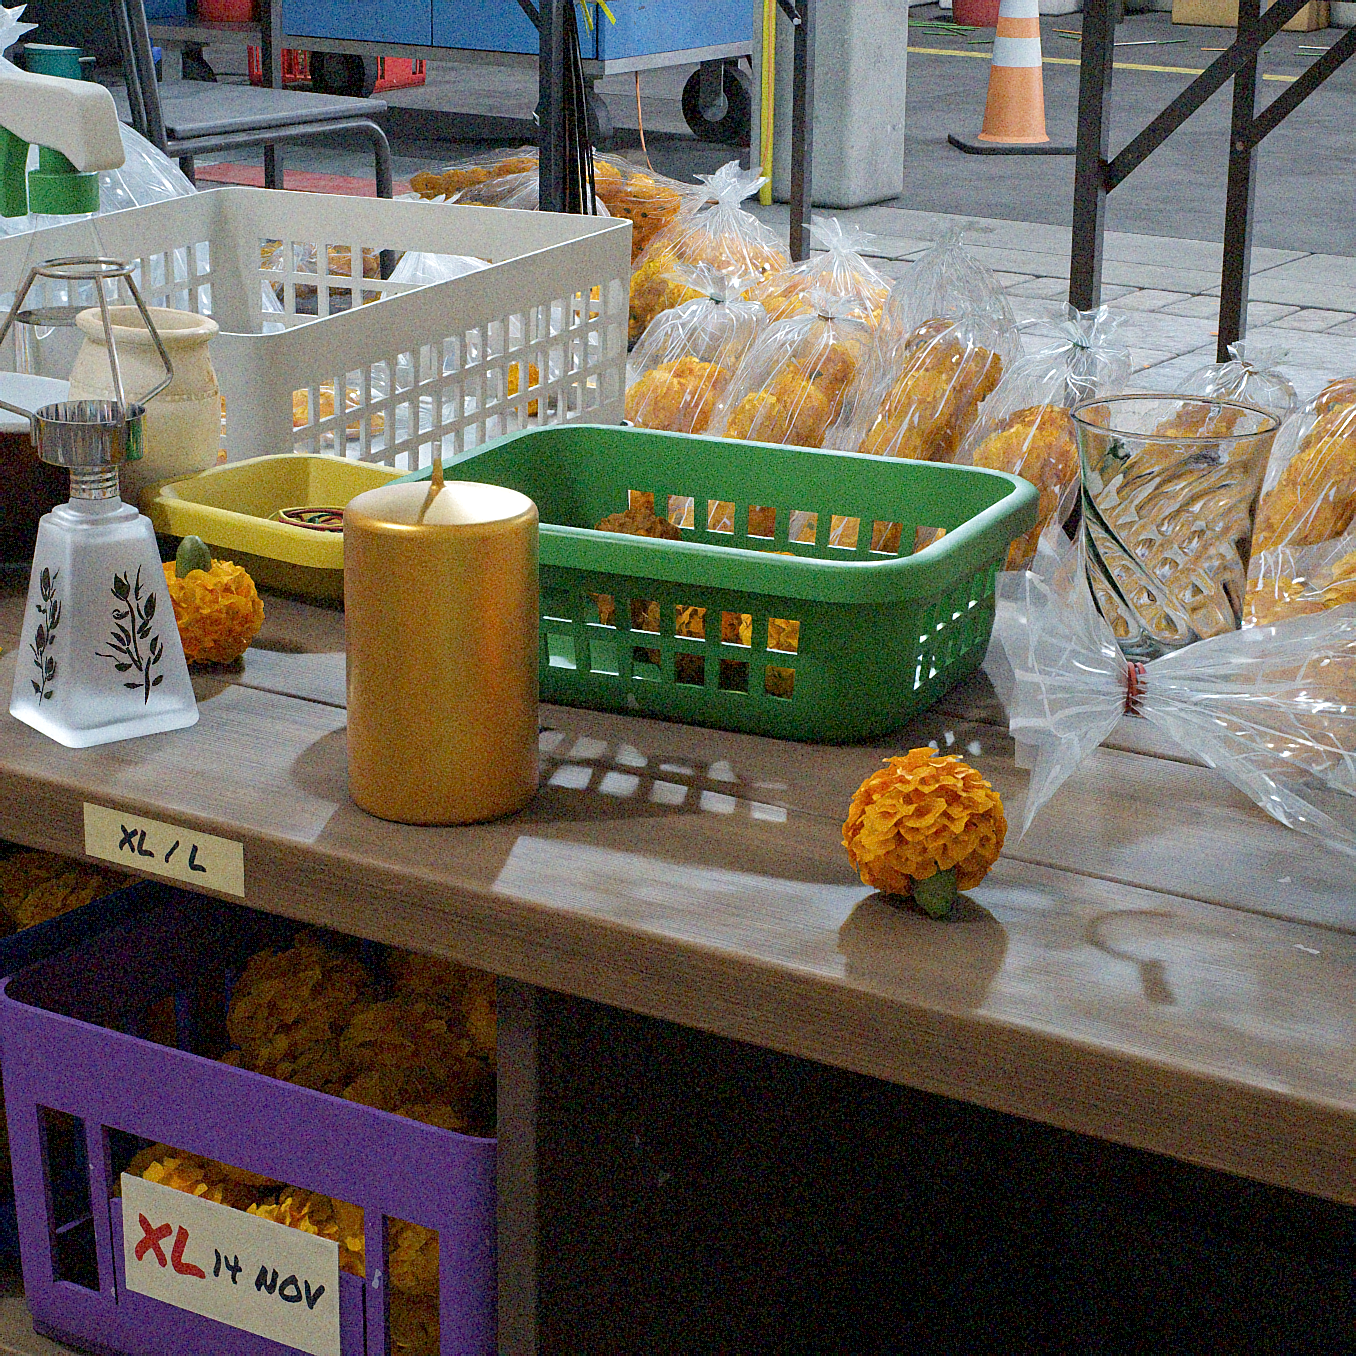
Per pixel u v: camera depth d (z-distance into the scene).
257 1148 1.128
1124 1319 1.364
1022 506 1.221
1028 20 7.037
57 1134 1.365
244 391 1.882
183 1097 1.142
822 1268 1.241
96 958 1.245
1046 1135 1.363
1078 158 3.040
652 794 1.107
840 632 1.140
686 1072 1.120
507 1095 1.044
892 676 1.156
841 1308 1.262
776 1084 1.181
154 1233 1.166
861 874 1.009
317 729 1.173
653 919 0.990
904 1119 1.282
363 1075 1.212
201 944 1.302
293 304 2.476
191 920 1.294
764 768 1.137
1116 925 0.991
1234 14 10.225
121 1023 1.327
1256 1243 1.260
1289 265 5.606
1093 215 3.048
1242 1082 0.877
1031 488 1.242
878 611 1.138
